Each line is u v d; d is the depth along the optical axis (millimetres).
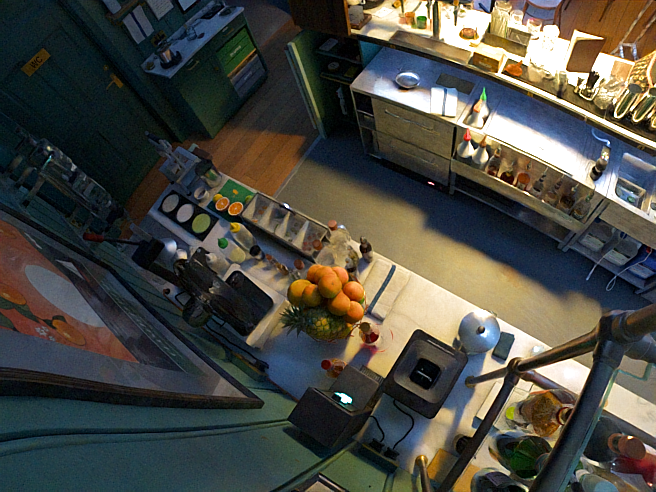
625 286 2094
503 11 1607
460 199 2608
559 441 292
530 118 1830
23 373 308
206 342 1376
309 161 2999
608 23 3016
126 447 367
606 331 311
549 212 1862
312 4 1909
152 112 3020
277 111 3300
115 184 3085
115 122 2773
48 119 2218
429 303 1443
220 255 1720
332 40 2342
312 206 2832
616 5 3091
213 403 711
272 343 1511
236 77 3156
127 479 310
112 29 2204
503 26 1628
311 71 2439
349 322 1257
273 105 3343
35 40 1900
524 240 2394
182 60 2540
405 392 1003
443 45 1797
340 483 726
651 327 248
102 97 2533
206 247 1753
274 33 3843
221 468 485
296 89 3367
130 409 468
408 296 1471
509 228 2450
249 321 1355
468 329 1220
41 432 286
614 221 1668
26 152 2102
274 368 1469
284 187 2951
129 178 3192
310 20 2036
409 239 2575
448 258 2466
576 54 1499
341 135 3037
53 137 2317
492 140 1842
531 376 678
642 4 3021
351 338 1455
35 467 244
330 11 1885
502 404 677
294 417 878
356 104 2328
